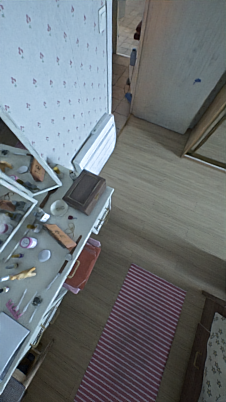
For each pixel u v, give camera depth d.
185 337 1.172
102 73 0.910
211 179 1.673
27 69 0.497
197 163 1.752
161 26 1.170
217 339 0.942
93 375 1.093
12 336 0.547
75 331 1.194
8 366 0.556
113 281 1.319
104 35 0.772
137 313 1.229
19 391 0.750
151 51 1.334
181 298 1.260
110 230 1.481
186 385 1.033
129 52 2.588
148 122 1.994
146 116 1.936
